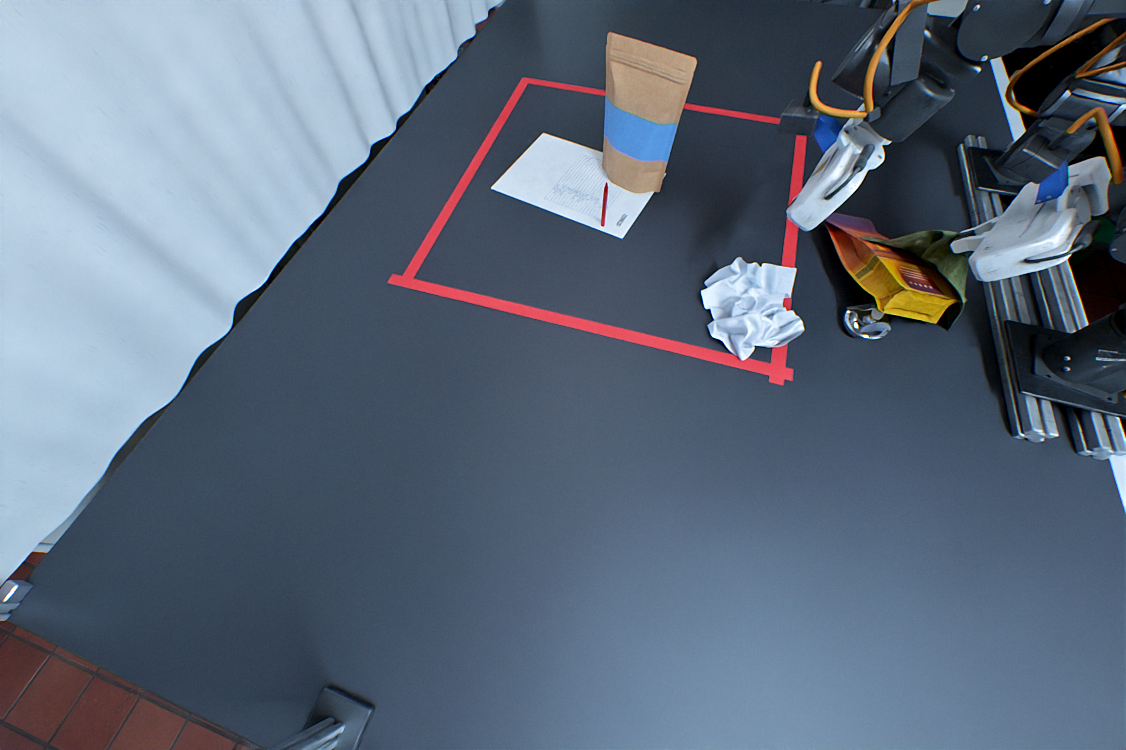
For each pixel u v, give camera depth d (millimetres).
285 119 689
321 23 713
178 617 486
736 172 835
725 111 934
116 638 477
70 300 490
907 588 482
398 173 859
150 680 457
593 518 527
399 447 578
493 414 598
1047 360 567
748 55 1045
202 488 557
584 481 549
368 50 805
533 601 485
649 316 673
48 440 508
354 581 499
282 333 674
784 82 984
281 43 657
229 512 541
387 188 837
